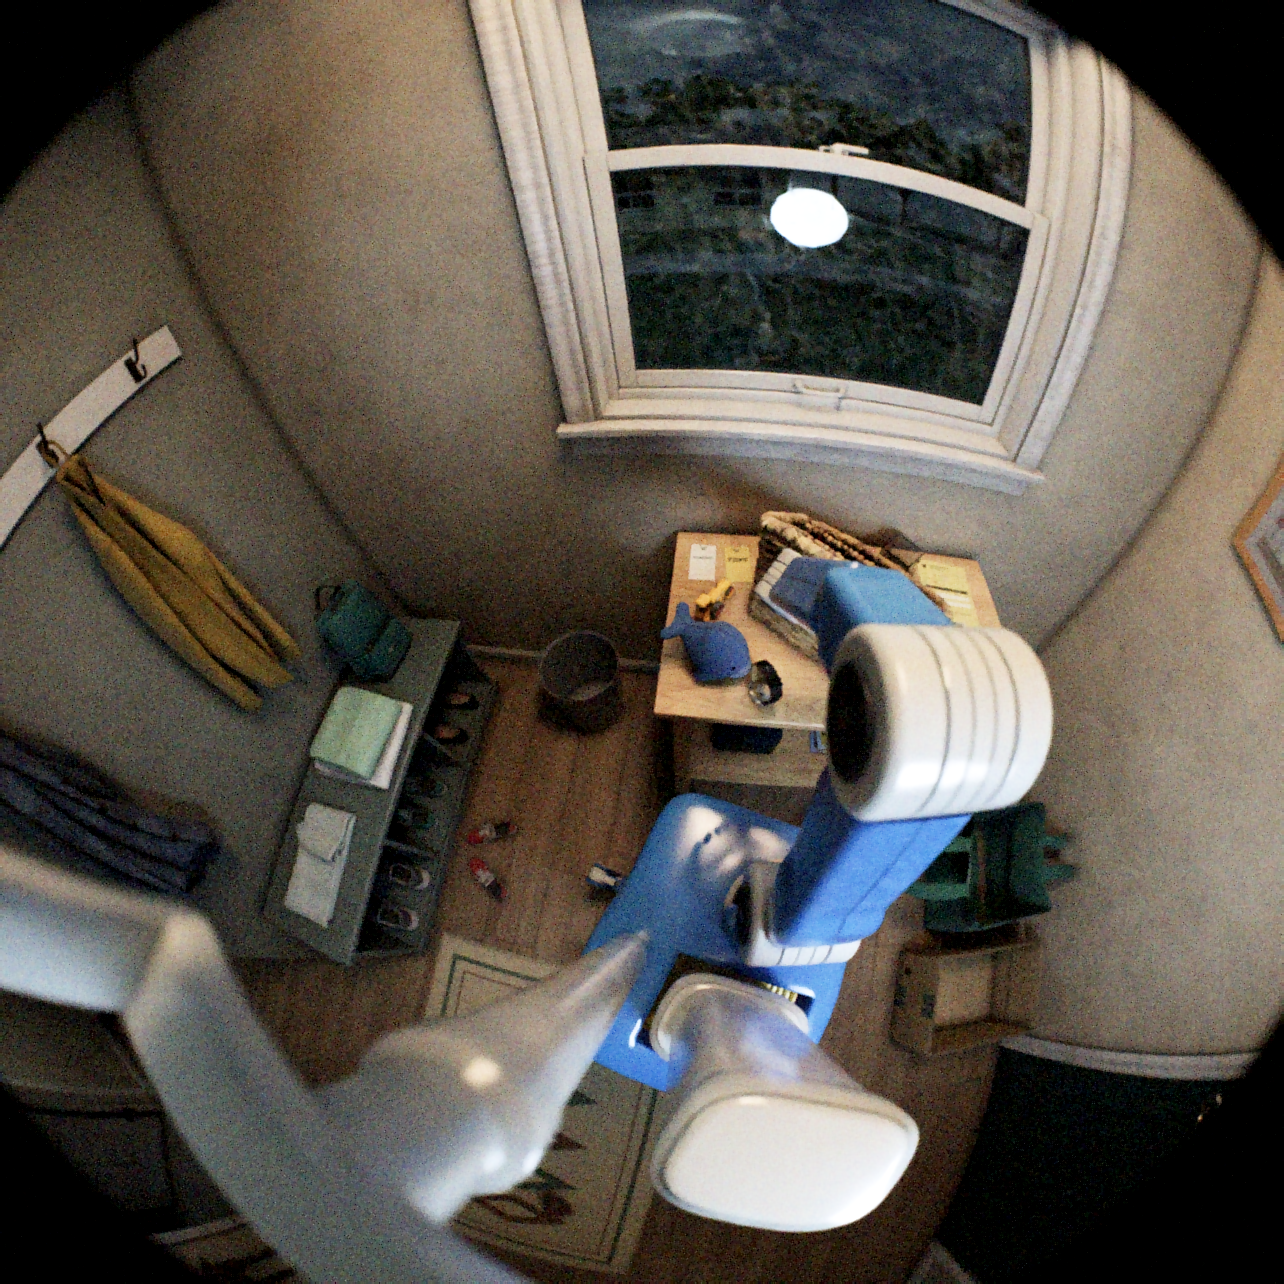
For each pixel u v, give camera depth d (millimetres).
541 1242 514
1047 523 745
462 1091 66
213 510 771
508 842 1403
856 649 192
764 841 526
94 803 405
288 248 495
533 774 1532
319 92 218
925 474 755
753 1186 102
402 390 812
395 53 191
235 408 759
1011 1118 443
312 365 749
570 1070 109
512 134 358
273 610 1006
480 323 674
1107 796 697
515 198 456
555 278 584
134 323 399
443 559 1318
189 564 635
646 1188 668
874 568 266
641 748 1539
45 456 290
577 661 1586
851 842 202
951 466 718
